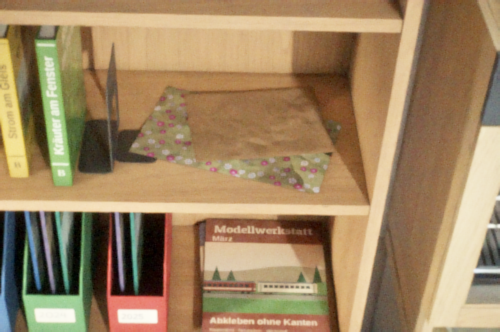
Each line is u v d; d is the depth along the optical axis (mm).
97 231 1665
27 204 1278
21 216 1591
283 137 1390
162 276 1642
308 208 1293
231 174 1327
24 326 1554
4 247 1469
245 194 1300
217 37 1467
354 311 1436
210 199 1290
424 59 1485
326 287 1643
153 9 1087
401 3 1106
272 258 1662
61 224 1394
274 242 1691
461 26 1271
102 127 1393
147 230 1718
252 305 1580
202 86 1479
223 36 1466
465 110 1245
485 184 1239
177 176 1322
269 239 1696
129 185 1304
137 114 1421
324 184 1321
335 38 1472
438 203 1381
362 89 1373
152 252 1683
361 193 1310
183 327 1565
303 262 1657
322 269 1647
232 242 1687
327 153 1369
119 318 1499
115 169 1327
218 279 1620
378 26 1096
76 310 1484
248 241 1690
